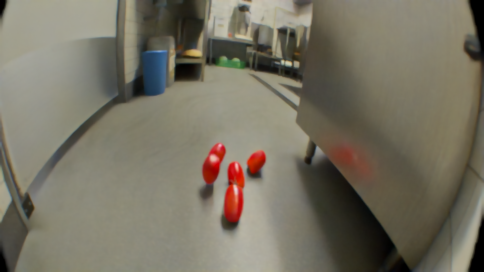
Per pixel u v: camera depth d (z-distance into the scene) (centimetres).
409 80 14.1
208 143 59.1
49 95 20.3
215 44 300.2
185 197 36.7
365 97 26.7
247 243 29.3
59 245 11.6
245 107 99.8
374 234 28.2
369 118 25.8
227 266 24.8
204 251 26.5
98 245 18.7
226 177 45.3
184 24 265.6
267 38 279.2
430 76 8.7
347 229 31.5
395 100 18.3
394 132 18.8
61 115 28.2
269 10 293.4
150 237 25.7
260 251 28.0
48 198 16.3
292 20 309.8
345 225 32.7
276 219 35.0
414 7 8.7
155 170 42.0
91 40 42.2
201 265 24.1
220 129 69.9
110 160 39.8
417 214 10.9
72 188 24.7
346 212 36.5
